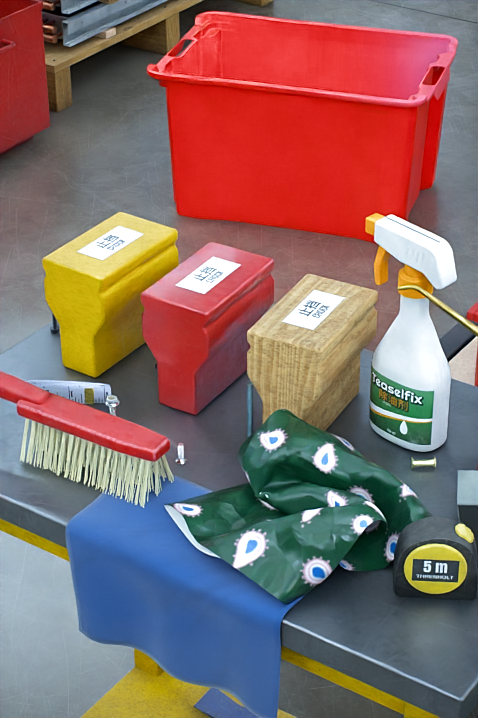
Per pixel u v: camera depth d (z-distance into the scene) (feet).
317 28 12.060
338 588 4.674
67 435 5.164
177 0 14.588
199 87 11.267
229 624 4.691
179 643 4.850
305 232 11.663
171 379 5.405
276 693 4.706
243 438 5.317
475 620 4.552
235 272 5.410
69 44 13.458
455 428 5.355
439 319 10.608
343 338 5.160
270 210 11.667
